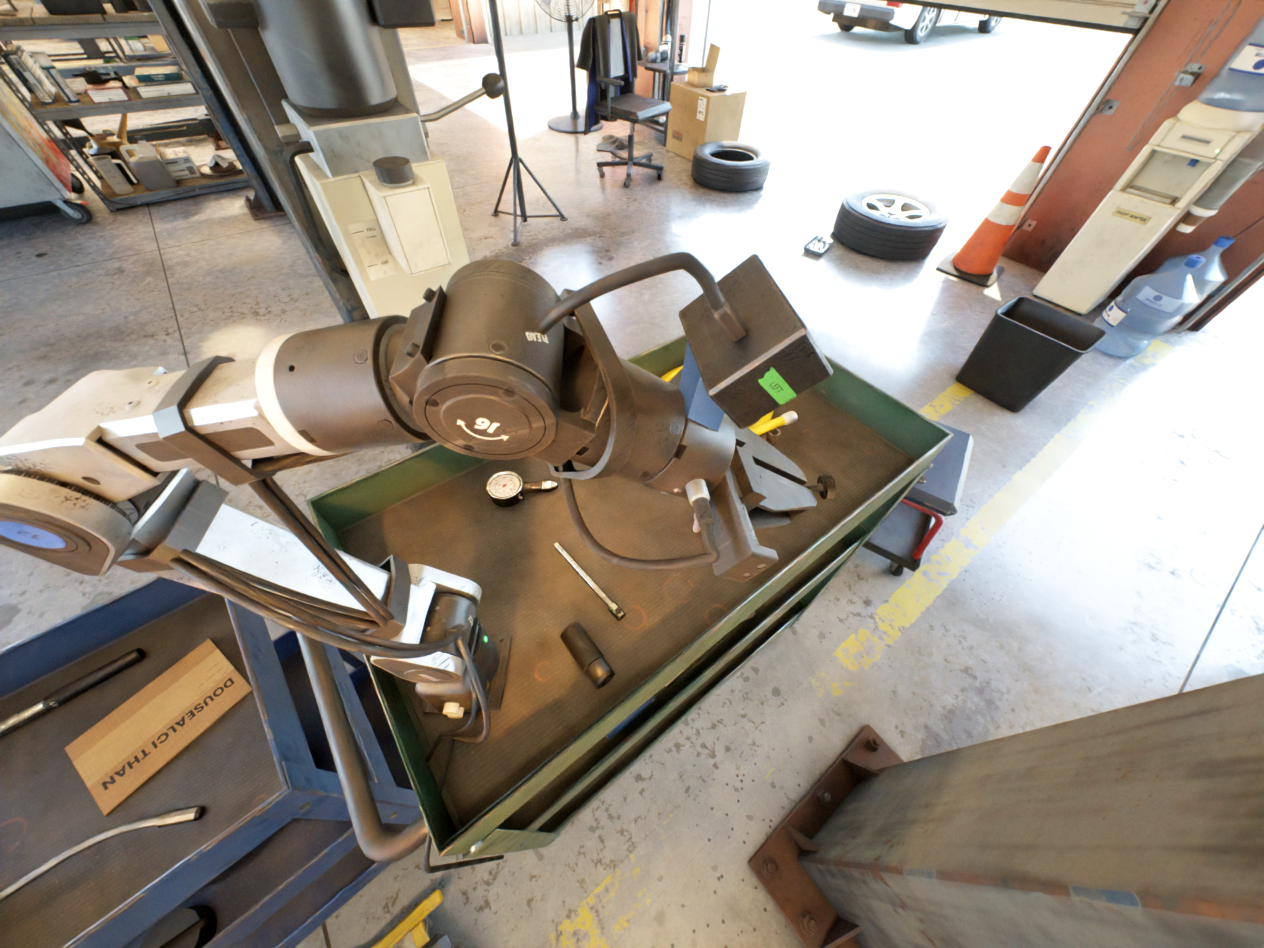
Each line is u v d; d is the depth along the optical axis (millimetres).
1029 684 1397
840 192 3894
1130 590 1609
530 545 667
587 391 205
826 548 667
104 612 671
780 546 680
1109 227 2490
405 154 779
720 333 203
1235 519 1822
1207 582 1640
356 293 1050
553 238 3184
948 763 880
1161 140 2232
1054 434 2096
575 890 1071
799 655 1428
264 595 283
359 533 671
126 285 2625
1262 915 319
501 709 530
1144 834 434
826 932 1030
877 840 848
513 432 193
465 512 700
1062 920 472
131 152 3442
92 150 3195
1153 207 2340
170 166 3343
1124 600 1585
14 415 1963
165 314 2461
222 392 206
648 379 223
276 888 689
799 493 295
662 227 3353
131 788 587
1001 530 1752
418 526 682
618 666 564
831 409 875
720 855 1119
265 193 3164
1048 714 1346
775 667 1403
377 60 709
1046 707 1358
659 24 4428
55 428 212
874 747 1246
